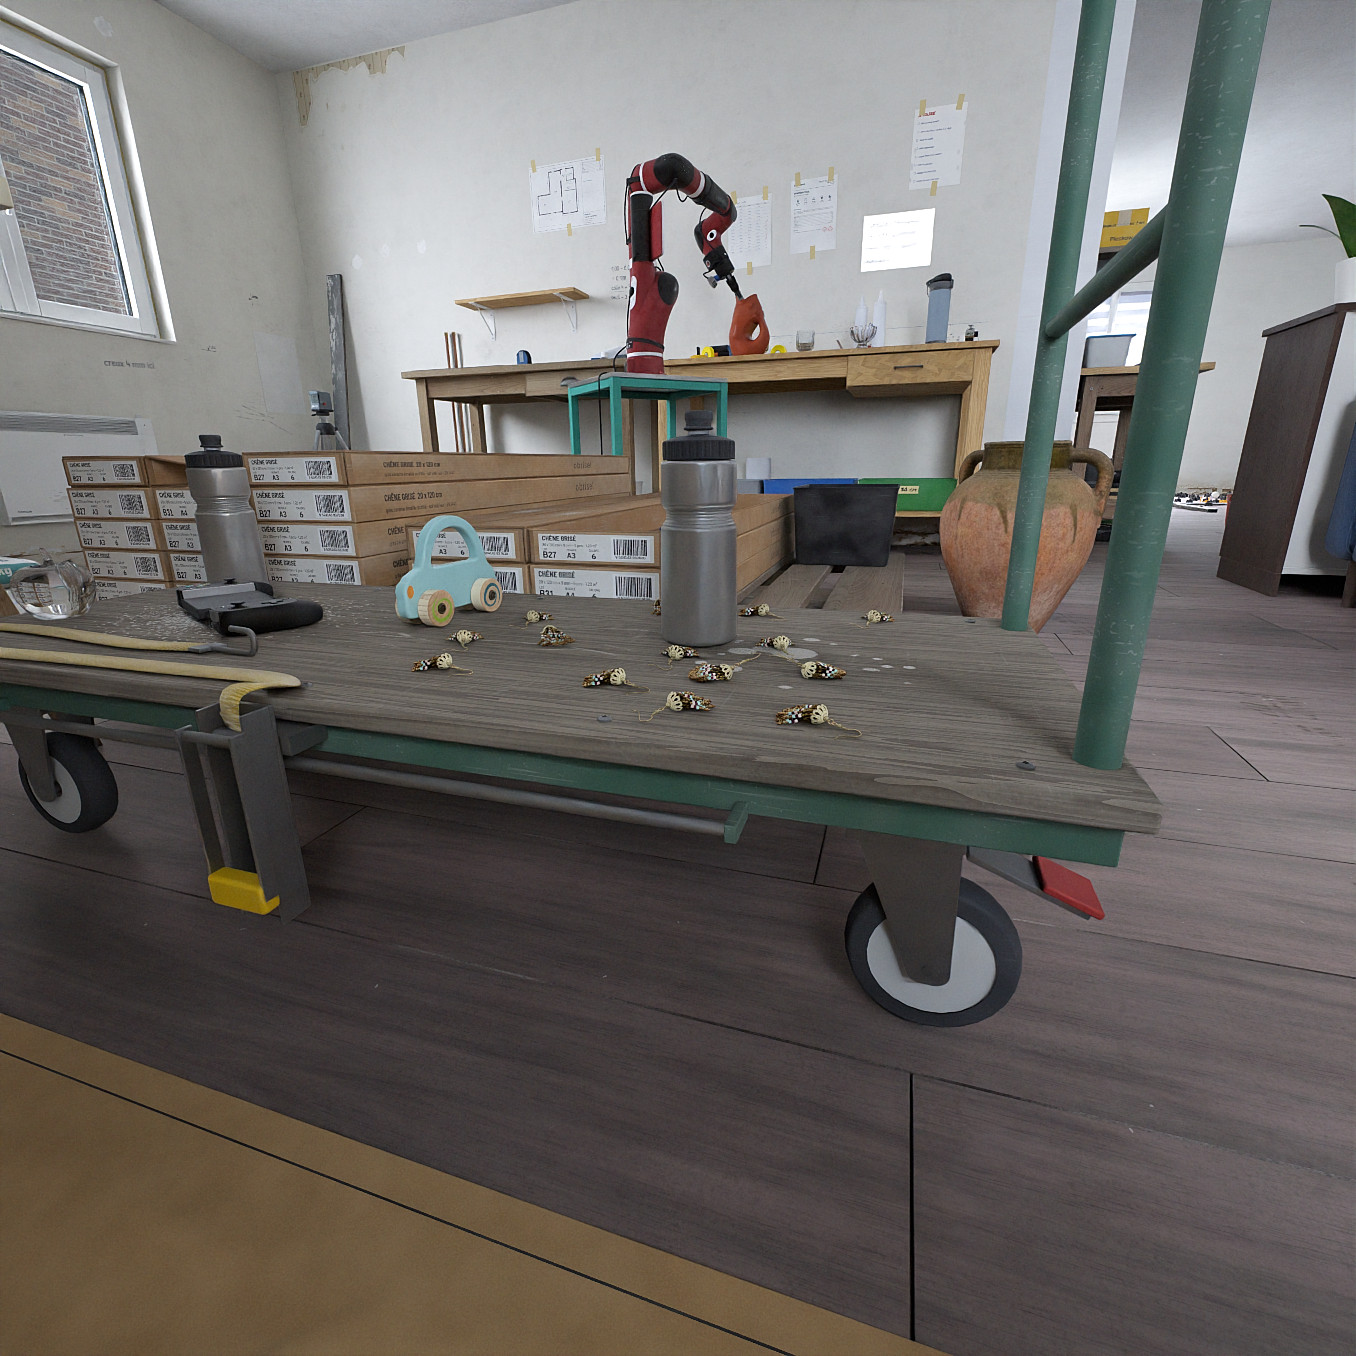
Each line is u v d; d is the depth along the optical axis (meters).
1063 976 0.557
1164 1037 0.497
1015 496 1.431
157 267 3.283
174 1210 0.386
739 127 3.136
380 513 1.180
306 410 4.131
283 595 0.931
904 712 0.470
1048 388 0.622
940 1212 0.383
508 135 3.464
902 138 2.956
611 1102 0.452
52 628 0.736
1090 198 2.815
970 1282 0.350
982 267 2.996
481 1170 0.409
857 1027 0.509
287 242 3.917
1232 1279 0.350
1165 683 1.276
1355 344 1.846
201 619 0.788
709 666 0.552
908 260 3.074
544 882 0.691
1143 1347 0.324
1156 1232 0.372
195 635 0.713
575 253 3.523
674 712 0.475
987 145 2.871
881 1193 0.394
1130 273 0.401
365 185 3.775
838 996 0.539
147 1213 0.385
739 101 3.107
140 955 0.594
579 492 1.899
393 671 0.579
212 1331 0.332
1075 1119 0.436
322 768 0.496
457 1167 0.411
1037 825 0.377
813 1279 0.353
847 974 0.562
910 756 0.400
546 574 1.041
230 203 3.579
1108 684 0.367
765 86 3.060
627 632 0.703
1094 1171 0.404
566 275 3.569
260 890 0.487
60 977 0.569
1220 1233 0.371
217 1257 0.363
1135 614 0.354
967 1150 0.417
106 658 0.616
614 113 3.283
